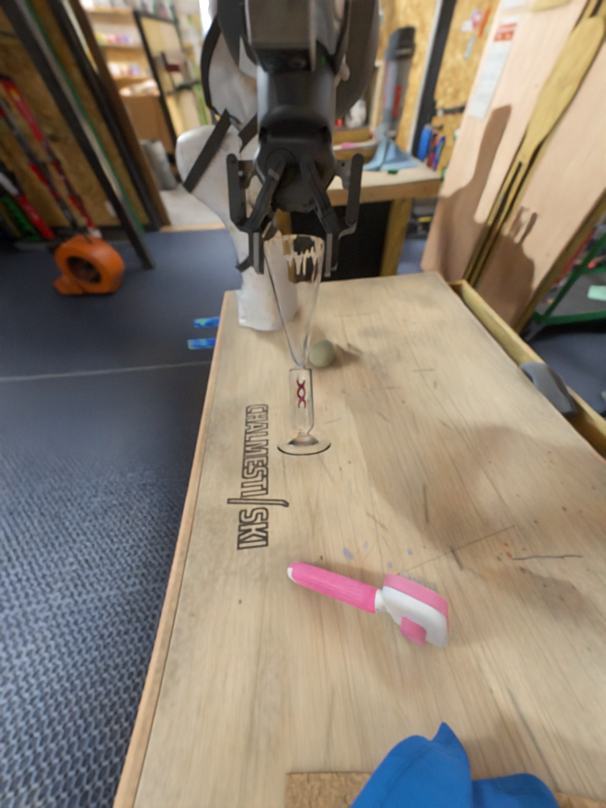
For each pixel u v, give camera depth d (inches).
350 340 29.15
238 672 13.68
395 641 14.07
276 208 12.51
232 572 16.18
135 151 127.17
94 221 139.00
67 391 73.39
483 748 12.25
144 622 42.16
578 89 48.40
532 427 21.44
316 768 12.03
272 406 23.91
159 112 176.43
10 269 118.59
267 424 22.70
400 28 54.95
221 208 22.93
